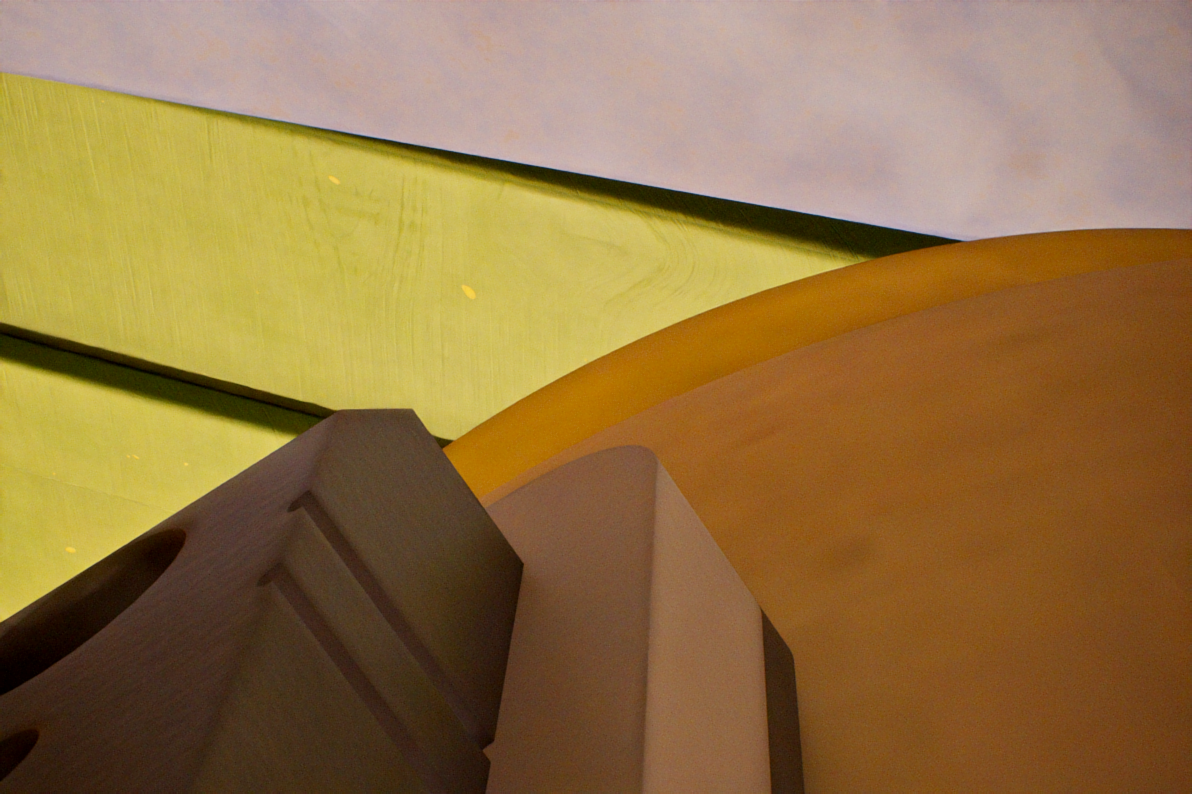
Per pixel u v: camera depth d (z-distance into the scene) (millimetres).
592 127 492
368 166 666
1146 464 77
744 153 483
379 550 58
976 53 448
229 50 511
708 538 68
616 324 675
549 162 502
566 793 53
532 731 57
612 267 660
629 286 663
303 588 52
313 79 509
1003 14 440
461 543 64
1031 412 82
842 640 74
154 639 53
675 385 111
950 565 75
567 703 57
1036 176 462
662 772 53
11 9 525
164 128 683
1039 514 76
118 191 707
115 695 51
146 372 757
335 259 695
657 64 475
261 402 748
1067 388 83
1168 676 68
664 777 52
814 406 88
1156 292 90
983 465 79
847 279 115
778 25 459
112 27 518
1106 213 463
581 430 112
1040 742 67
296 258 701
